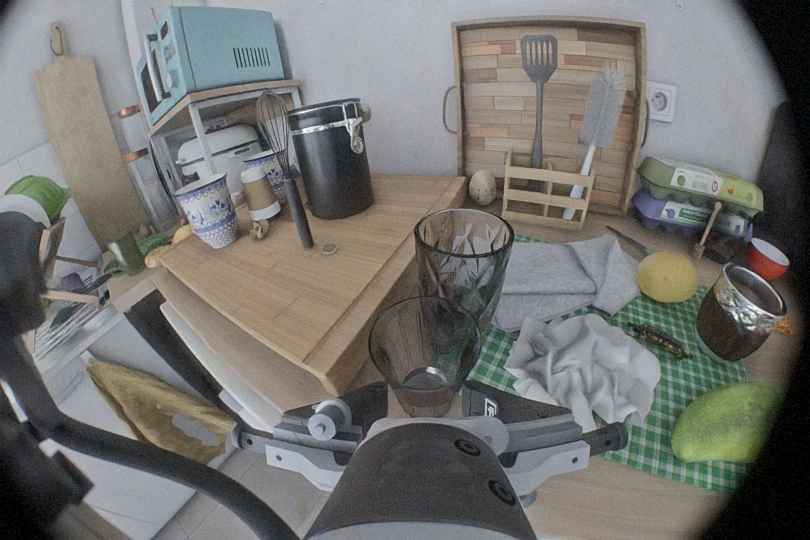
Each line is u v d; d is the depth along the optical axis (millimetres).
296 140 374
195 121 462
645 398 118
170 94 478
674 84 243
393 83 580
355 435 90
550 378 161
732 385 68
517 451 71
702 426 68
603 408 134
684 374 127
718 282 123
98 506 269
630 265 272
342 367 204
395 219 399
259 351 268
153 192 881
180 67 408
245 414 418
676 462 75
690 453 64
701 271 216
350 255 326
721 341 106
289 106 725
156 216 912
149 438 439
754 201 158
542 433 72
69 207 570
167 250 445
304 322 234
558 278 275
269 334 224
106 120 606
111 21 485
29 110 346
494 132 500
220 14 432
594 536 67
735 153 203
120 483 362
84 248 643
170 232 705
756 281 91
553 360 181
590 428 120
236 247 399
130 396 441
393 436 63
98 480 305
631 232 343
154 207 898
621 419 124
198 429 646
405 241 341
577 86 360
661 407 117
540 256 326
